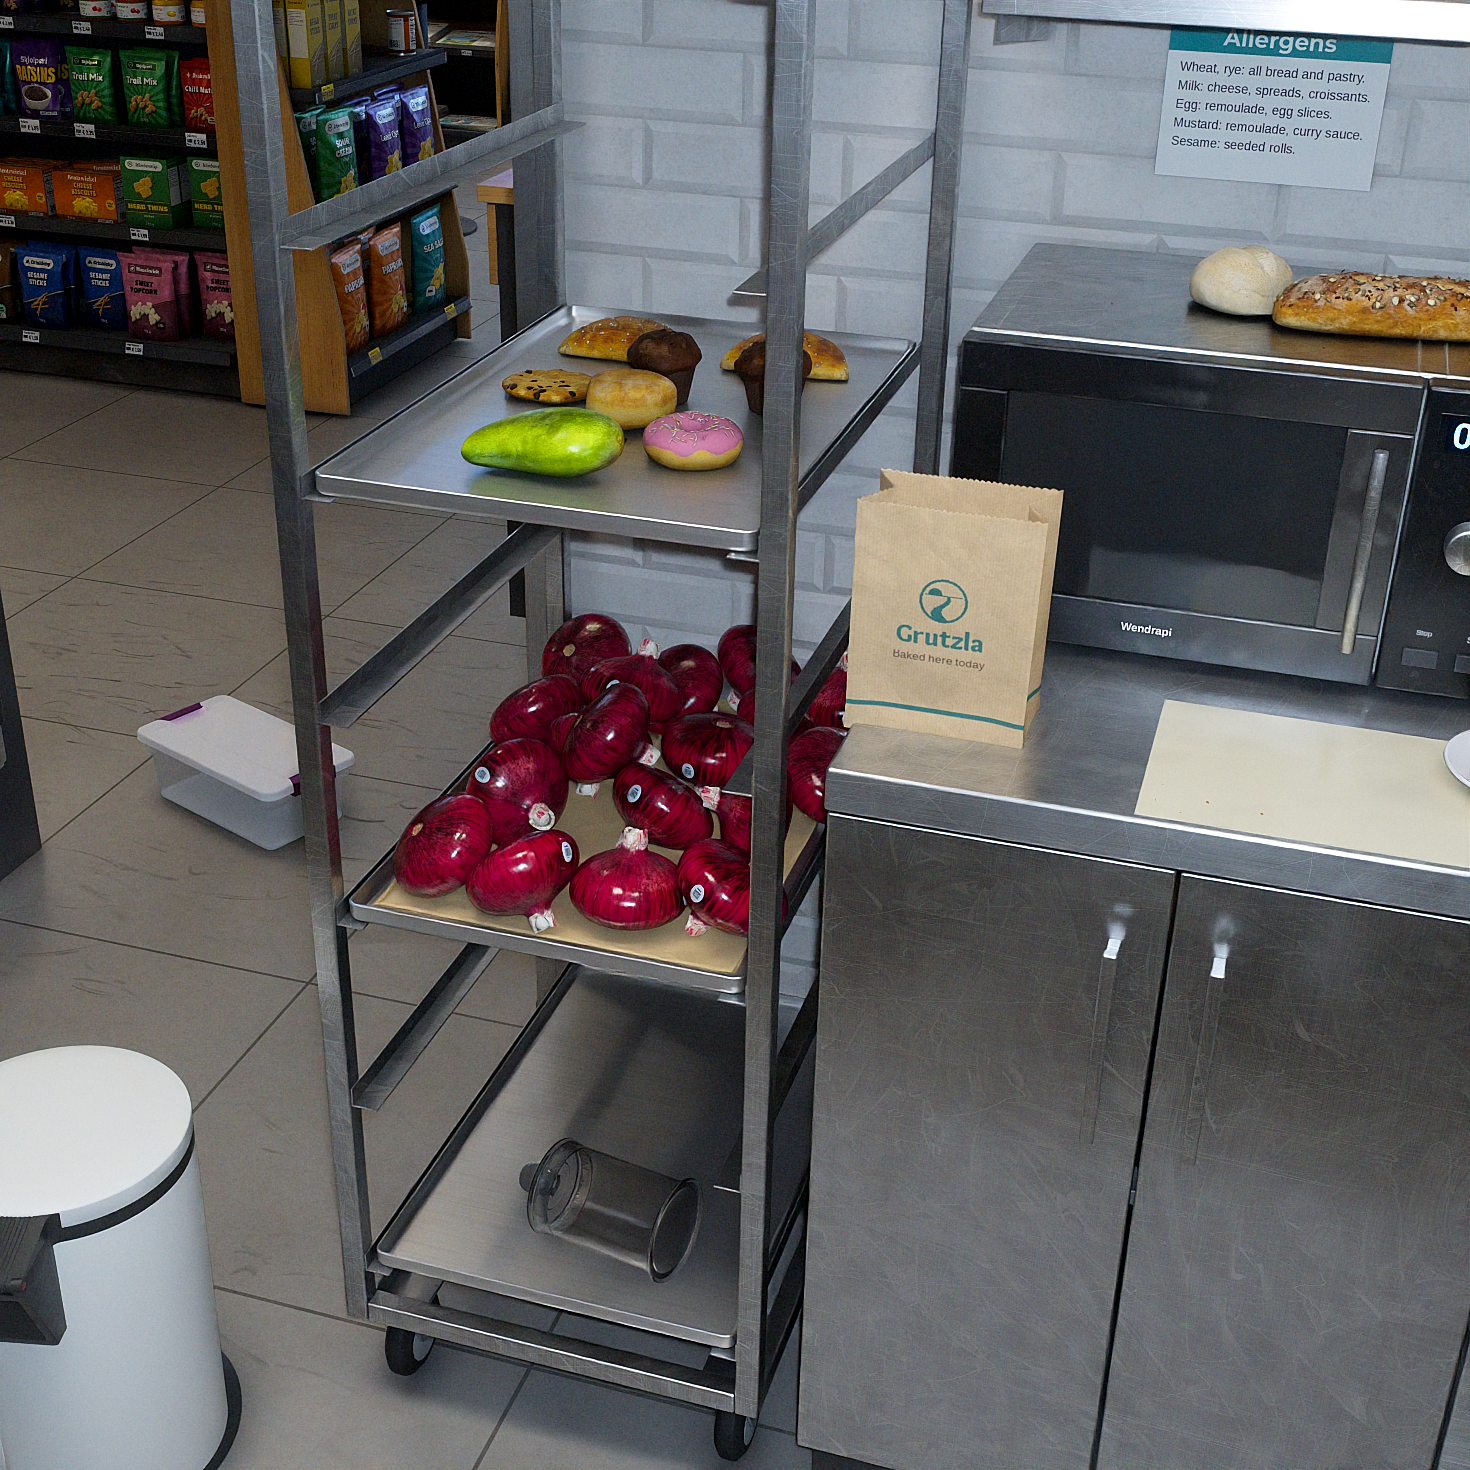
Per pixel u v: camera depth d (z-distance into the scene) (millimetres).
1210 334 1729
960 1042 1694
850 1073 1744
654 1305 2048
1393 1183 1625
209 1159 2539
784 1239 2130
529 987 2897
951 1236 1789
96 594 4148
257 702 3712
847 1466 2059
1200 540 1734
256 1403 2174
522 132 2024
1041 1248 1764
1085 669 1792
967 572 1598
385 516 4586
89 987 2874
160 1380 1970
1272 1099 1625
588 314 2201
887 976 1687
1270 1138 1642
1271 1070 1613
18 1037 2763
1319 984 1566
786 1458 2121
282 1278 2349
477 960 2231
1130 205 2022
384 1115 2626
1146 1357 1782
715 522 1656
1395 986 1547
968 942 1648
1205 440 1695
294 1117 2618
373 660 1880
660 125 2136
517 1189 2205
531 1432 2146
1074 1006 1644
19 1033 2771
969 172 2056
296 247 1596
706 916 1817
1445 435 1625
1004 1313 1810
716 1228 2155
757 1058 1808
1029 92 2004
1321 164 1948
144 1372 1950
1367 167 1937
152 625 4014
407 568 4309
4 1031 2775
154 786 3414
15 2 5087
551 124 2093
